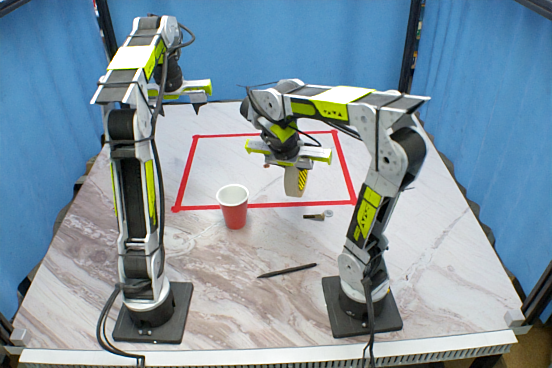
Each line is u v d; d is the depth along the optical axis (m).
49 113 1.006
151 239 0.711
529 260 0.799
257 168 1.187
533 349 0.925
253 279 0.869
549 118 0.723
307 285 0.853
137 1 1.285
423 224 0.990
